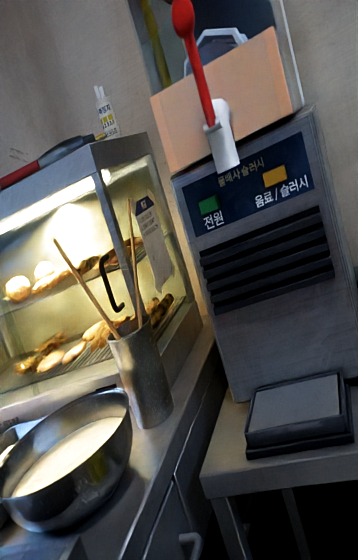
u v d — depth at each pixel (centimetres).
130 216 81.5
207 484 68.3
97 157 77.6
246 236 69.5
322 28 89.5
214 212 70.6
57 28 106.5
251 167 67.1
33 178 80.9
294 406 67.1
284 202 66.9
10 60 112.4
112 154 83.1
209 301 74.8
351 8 87.2
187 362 93.5
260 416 68.5
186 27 54.3
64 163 78.2
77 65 107.2
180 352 92.7
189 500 71.7
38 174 80.4
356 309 67.9
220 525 70.1
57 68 109.0
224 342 75.9
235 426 75.9
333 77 91.0
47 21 106.8
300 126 63.6
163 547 61.9
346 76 90.2
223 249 70.9
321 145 69.2
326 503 115.8
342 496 113.9
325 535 96.6
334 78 91.0
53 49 108.1
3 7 109.5
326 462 61.1
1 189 89.2
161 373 76.1
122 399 70.5
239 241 70.0
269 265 68.3
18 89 113.7
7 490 65.3
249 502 111.7
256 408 70.9
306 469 62.3
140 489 62.3
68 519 57.6
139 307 78.9
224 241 71.3
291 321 71.2
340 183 95.5
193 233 72.7
